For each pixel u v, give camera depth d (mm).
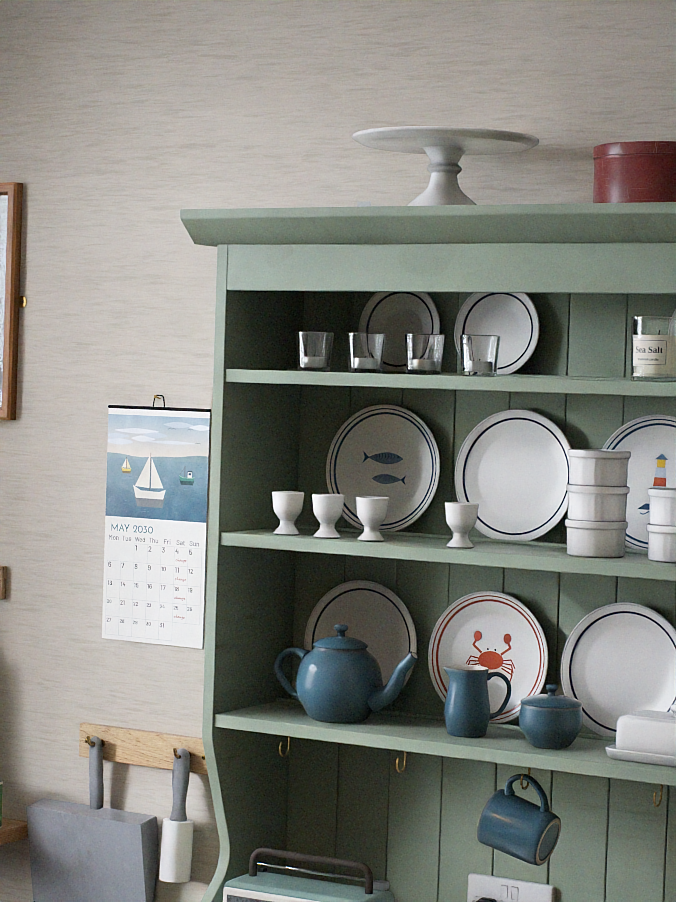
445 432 3371
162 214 3682
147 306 3700
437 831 3385
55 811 3727
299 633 3509
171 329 3675
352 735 3204
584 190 3287
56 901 3762
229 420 3328
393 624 3411
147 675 3707
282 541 3263
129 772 3728
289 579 3502
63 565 3796
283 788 3514
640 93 3239
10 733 3860
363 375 3189
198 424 3643
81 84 3767
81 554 3776
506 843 3082
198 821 3656
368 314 3418
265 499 3428
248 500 3385
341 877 3307
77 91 3771
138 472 3707
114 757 3724
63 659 3798
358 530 3401
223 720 3320
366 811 3449
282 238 3239
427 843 3394
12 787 3859
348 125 3496
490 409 3331
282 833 3517
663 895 3195
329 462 3450
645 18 3234
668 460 3175
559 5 3305
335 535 3260
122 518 3725
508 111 3351
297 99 3544
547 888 3279
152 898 3676
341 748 3471
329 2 3511
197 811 3657
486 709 3183
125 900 3681
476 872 3351
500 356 3306
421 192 3429
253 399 3385
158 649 3695
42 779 3824
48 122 3804
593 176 3279
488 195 3369
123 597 3725
